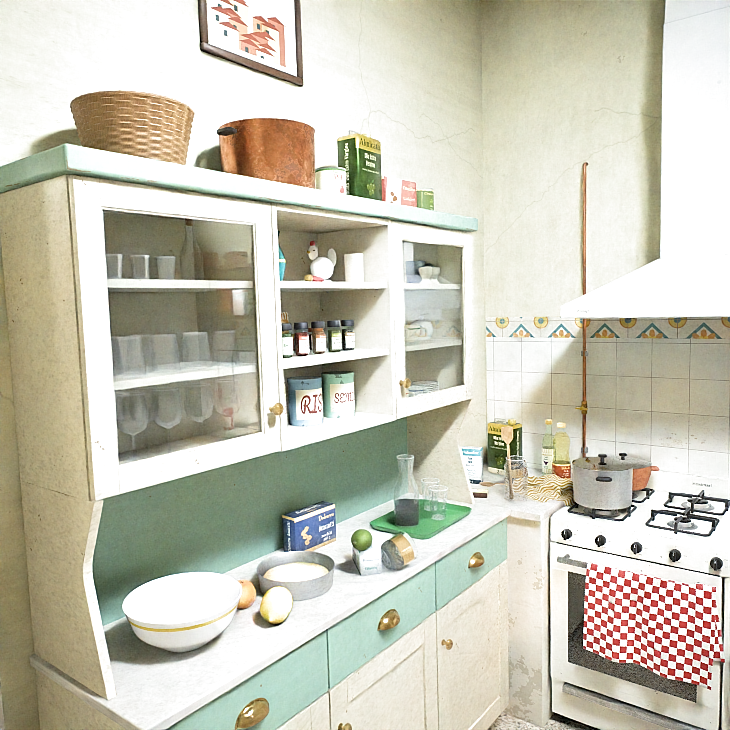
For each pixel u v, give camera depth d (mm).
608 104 2843
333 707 1714
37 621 1516
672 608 2221
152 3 1740
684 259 2474
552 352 3091
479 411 3289
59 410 1361
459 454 2598
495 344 3270
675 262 2482
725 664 2206
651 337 2810
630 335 2863
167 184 1401
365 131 2481
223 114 1941
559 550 2523
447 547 2140
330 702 1704
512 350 3216
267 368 1674
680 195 2478
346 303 2205
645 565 2328
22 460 1488
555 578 2544
